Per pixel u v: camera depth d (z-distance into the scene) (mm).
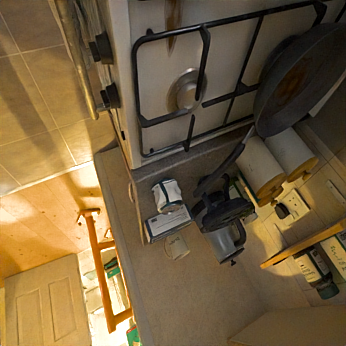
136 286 1255
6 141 1261
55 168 1600
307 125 665
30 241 2183
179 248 818
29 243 2202
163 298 1248
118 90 369
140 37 284
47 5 897
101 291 1964
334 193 639
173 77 374
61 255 2771
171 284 1286
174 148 540
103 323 5206
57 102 1229
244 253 1294
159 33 291
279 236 929
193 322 1201
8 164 1384
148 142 475
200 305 1243
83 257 3175
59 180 1716
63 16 339
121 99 365
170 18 295
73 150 1551
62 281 2677
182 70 372
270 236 995
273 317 1037
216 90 452
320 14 374
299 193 765
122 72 315
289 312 969
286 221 854
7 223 1810
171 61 348
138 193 554
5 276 2488
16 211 1751
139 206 615
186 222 741
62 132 1395
